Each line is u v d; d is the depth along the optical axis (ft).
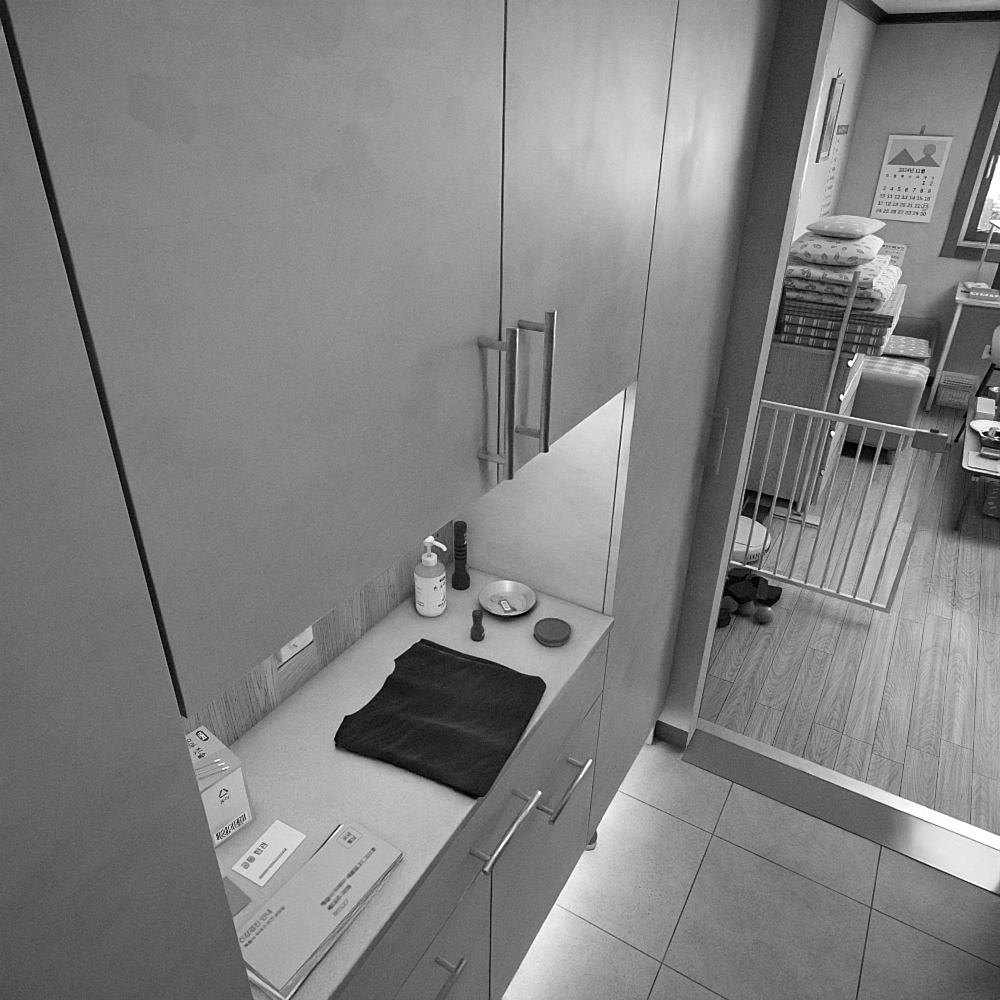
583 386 3.404
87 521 1.437
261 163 1.570
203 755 3.260
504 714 3.972
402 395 2.217
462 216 2.244
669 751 7.459
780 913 5.988
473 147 2.202
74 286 1.311
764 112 4.863
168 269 1.447
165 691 1.718
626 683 5.643
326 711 4.019
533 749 4.135
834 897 6.116
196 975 2.085
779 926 5.893
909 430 8.342
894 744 7.586
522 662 4.392
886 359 14.222
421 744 3.785
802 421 11.258
